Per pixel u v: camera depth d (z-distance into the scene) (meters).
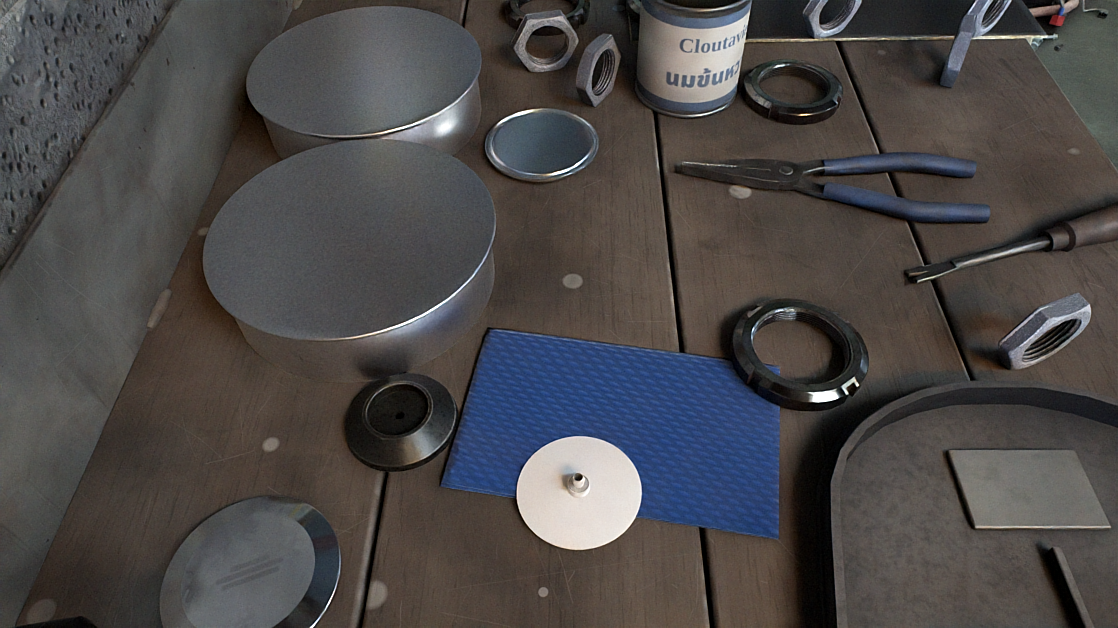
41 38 0.367
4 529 0.327
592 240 0.479
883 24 0.627
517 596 0.339
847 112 0.559
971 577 0.336
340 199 0.444
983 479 0.362
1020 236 0.476
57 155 0.378
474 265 0.409
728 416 0.393
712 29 0.505
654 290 0.452
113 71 0.424
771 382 0.393
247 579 0.339
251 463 0.383
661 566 0.347
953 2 0.647
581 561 0.349
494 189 0.511
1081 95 1.915
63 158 0.382
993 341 0.424
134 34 0.444
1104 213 0.457
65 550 0.356
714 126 0.551
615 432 0.388
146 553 0.354
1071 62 2.008
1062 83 1.949
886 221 0.486
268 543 0.350
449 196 0.444
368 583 0.353
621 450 0.381
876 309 0.440
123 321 0.414
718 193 0.505
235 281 0.404
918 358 0.418
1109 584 0.333
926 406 0.386
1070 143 0.532
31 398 0.344
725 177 0.506
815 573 0.344
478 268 0.408
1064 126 0.544
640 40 0.543
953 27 0.623
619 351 0.421
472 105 0.536
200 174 0.499
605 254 0.471
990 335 0.427
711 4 0.563
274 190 0.450
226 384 0.414
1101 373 0.410
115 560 0.352
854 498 0.360
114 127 0.407
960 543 0.346
